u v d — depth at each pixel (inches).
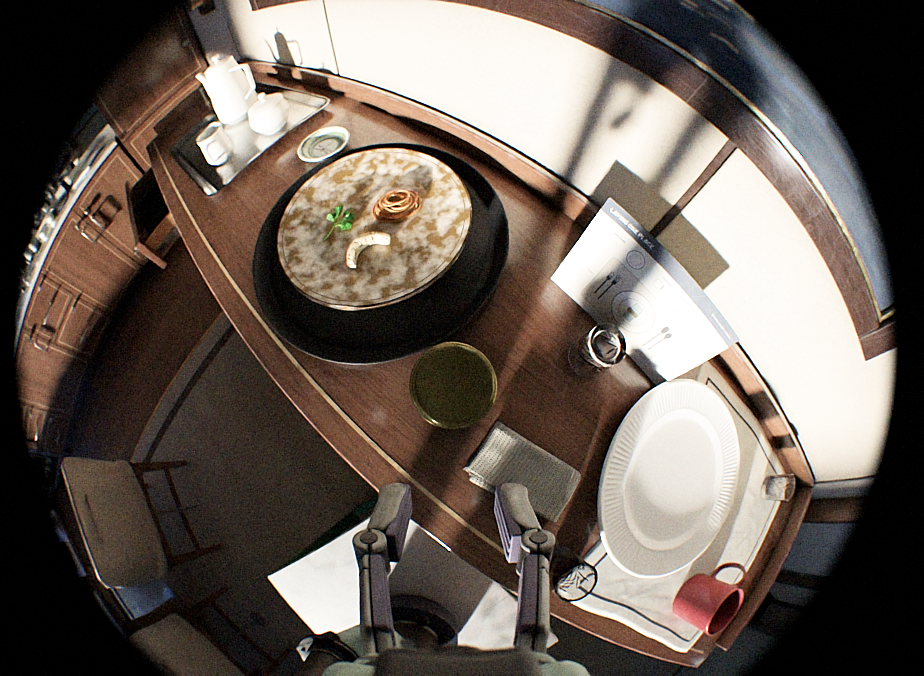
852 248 3.62
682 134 8.57
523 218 16.87
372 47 14.60
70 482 11.45
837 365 7.04
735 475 12.35
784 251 7.83
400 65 15.20
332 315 14.73
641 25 5.15
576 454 13.55
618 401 14.27
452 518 12.63
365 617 2.21
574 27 6.81
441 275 14.54
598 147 12.49
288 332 13.98
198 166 18.09
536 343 14.91
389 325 14.69
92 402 42.09
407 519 4.51
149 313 49.94
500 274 14.77
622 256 12.02
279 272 15.29
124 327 48.60
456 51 12.18
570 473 12.75
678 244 13.22
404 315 14.85
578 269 14.24
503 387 14.30
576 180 15.30
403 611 15.00
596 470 13.34
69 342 31.25
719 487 12.44
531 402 14.15
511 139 15.95
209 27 17.35
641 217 13.93
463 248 15.94
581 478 13.24
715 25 3.04
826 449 9.23
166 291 51.56
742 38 2.60
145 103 22.82
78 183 19.39
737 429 13.89
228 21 15.51
